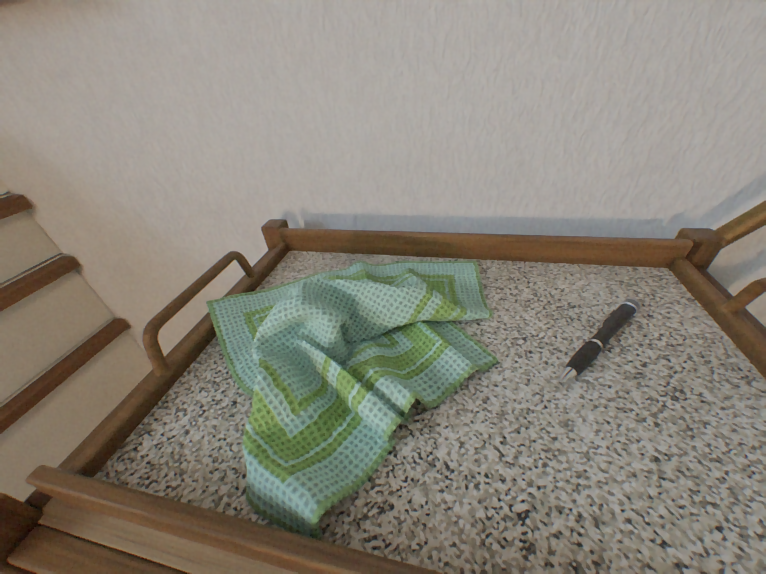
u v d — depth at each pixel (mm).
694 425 215
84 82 458
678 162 358
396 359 276
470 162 408
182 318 782
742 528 170
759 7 276
